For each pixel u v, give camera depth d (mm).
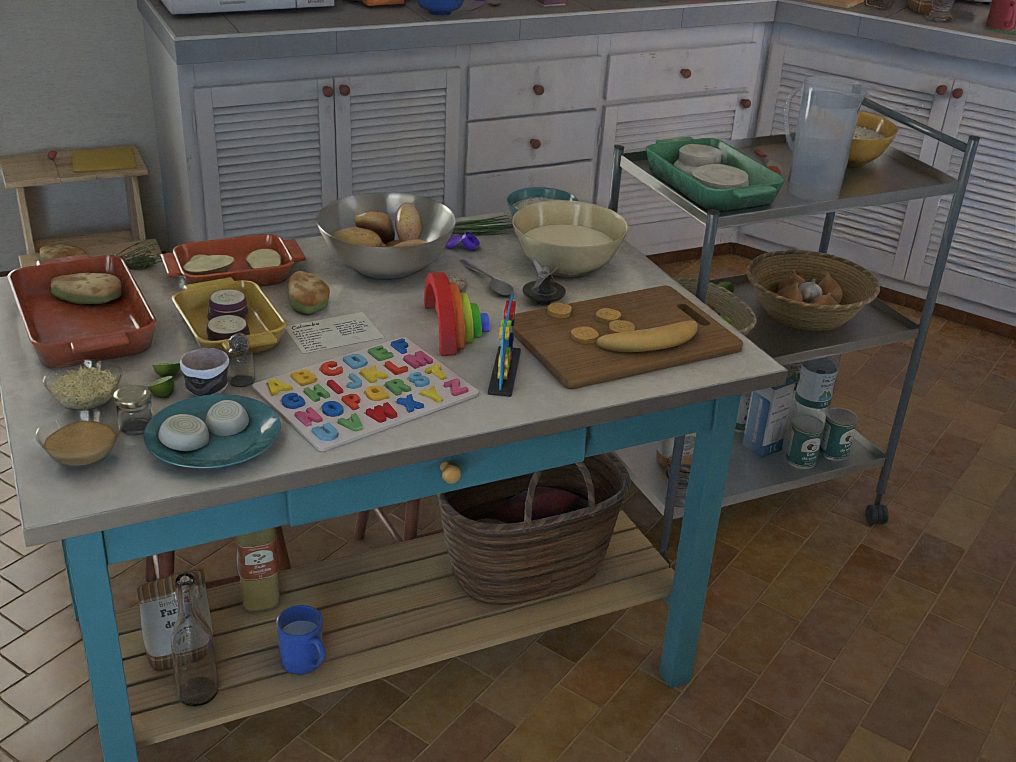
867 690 2467
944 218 3805
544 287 2200
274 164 3415
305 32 3197
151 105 3719
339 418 1831
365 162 3531
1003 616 2688
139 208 3618
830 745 2334
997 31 3511
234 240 2297
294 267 2299
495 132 3658
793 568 2797
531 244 2249
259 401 1832
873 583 2764
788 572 2783
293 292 2125
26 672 2406
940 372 3644
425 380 1930
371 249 2164
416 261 2213
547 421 1868
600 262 2270
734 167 2445
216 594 2296
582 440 1973
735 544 2865
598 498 2429
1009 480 3159
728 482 2794
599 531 2289
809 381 2885
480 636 2228
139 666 2124
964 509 3034
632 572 2408
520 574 2256
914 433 3335
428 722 2335
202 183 3357
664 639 2428
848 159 2571
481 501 2419
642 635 2576
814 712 2407
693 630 2376
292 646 2085
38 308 2092
